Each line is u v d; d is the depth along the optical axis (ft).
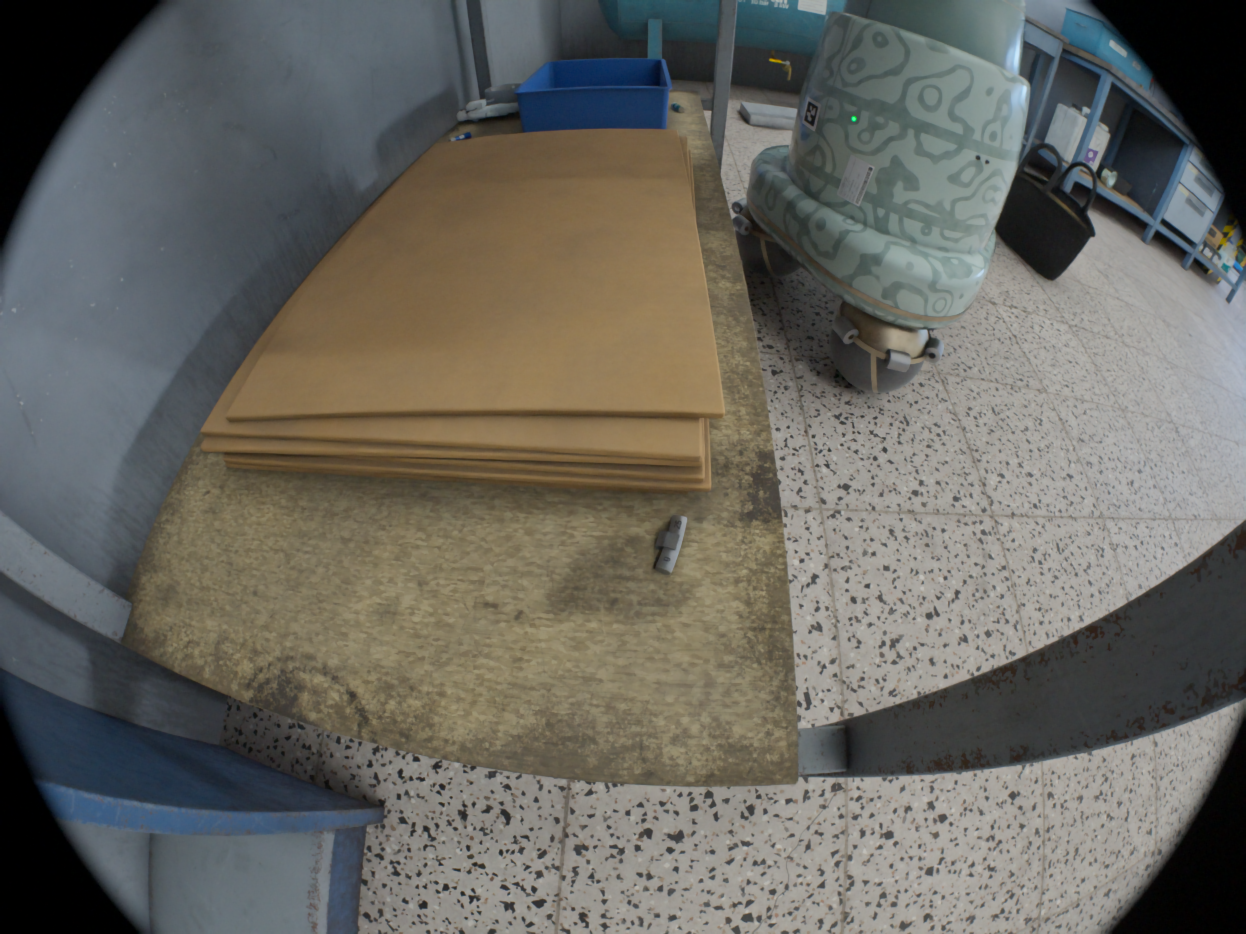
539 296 1.222
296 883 0.866
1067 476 2.083
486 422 1.011
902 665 1.611
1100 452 2.182
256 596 0.950
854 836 1.273
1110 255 4.161
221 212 1.312
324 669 0.868
